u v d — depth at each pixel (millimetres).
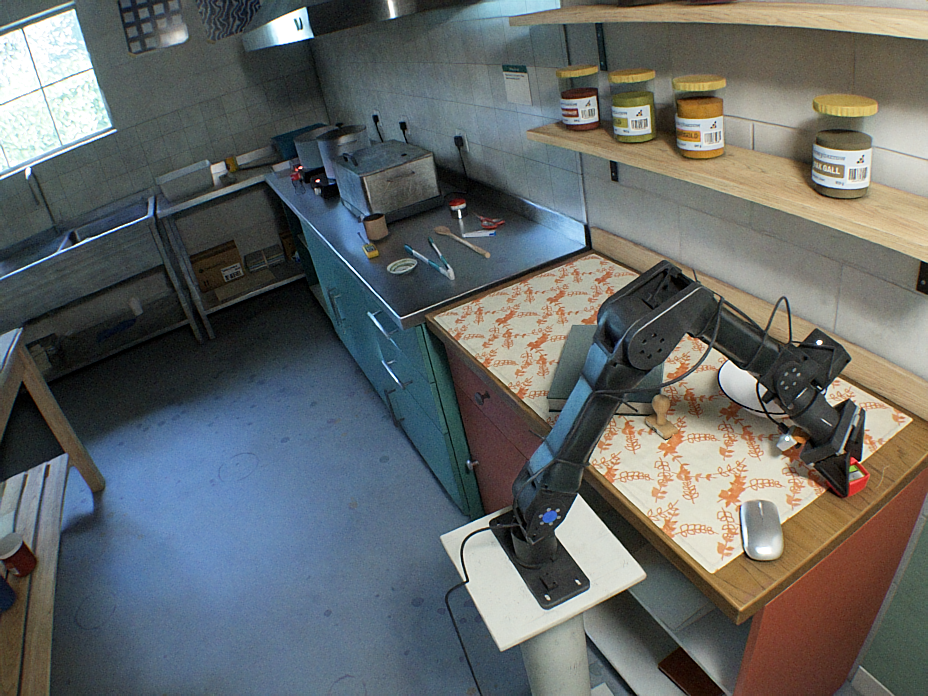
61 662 1848
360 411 2892
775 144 1086
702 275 1414
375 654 1782
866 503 860
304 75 3985
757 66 1043
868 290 1018
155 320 3804
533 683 1028
